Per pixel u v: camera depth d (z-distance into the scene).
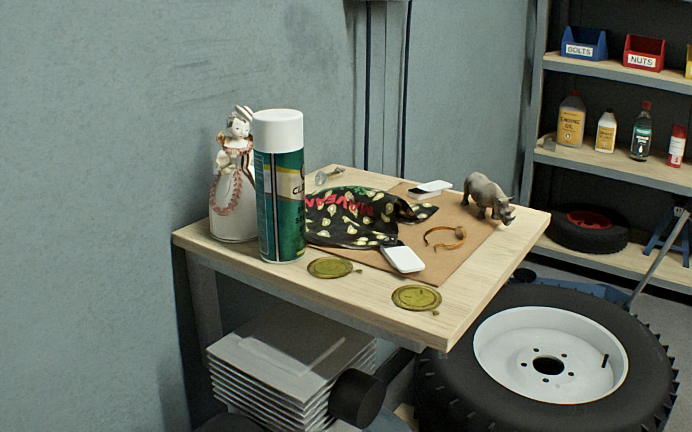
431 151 1.442
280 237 0.653
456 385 1.158
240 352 0.684
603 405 1.079
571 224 2.144
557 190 2.507
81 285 0.643
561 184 2.486
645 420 1.016
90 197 0.629
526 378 1.269
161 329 0.779
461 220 0.791
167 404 0.819
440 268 0.654
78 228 0.623
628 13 2.033
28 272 0.572
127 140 0.658
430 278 0.631
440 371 1.210
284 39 0.862
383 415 0.933
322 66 0.964
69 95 0.570
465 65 1.514
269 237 0.656
